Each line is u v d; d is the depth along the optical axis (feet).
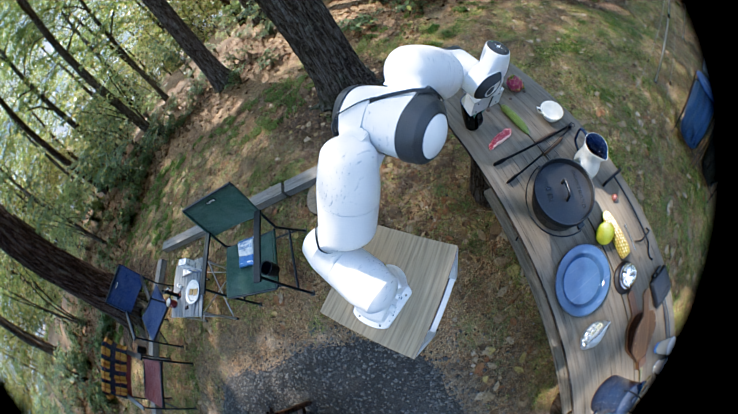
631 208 1.087
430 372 3.114
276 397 3.940
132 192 16.073
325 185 1.162
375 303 1.271
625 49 3.082
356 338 4.232
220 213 5.193
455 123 3.115
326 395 3.616
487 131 2.771
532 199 1.859
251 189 8.897
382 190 6.086
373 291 1.287
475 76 1.691
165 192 13.787
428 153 1.025
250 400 4.062
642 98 2.382
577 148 1.775
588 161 1.501
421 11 10.558
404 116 0.996
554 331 1.789
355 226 1.207
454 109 3.252
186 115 19.796
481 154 2.661
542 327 2.454
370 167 1.113
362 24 12.599
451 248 2.240
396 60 1.170
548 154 2.119
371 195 1.162
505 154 2.471
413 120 0.968
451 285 3.627
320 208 1.264
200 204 4.970
